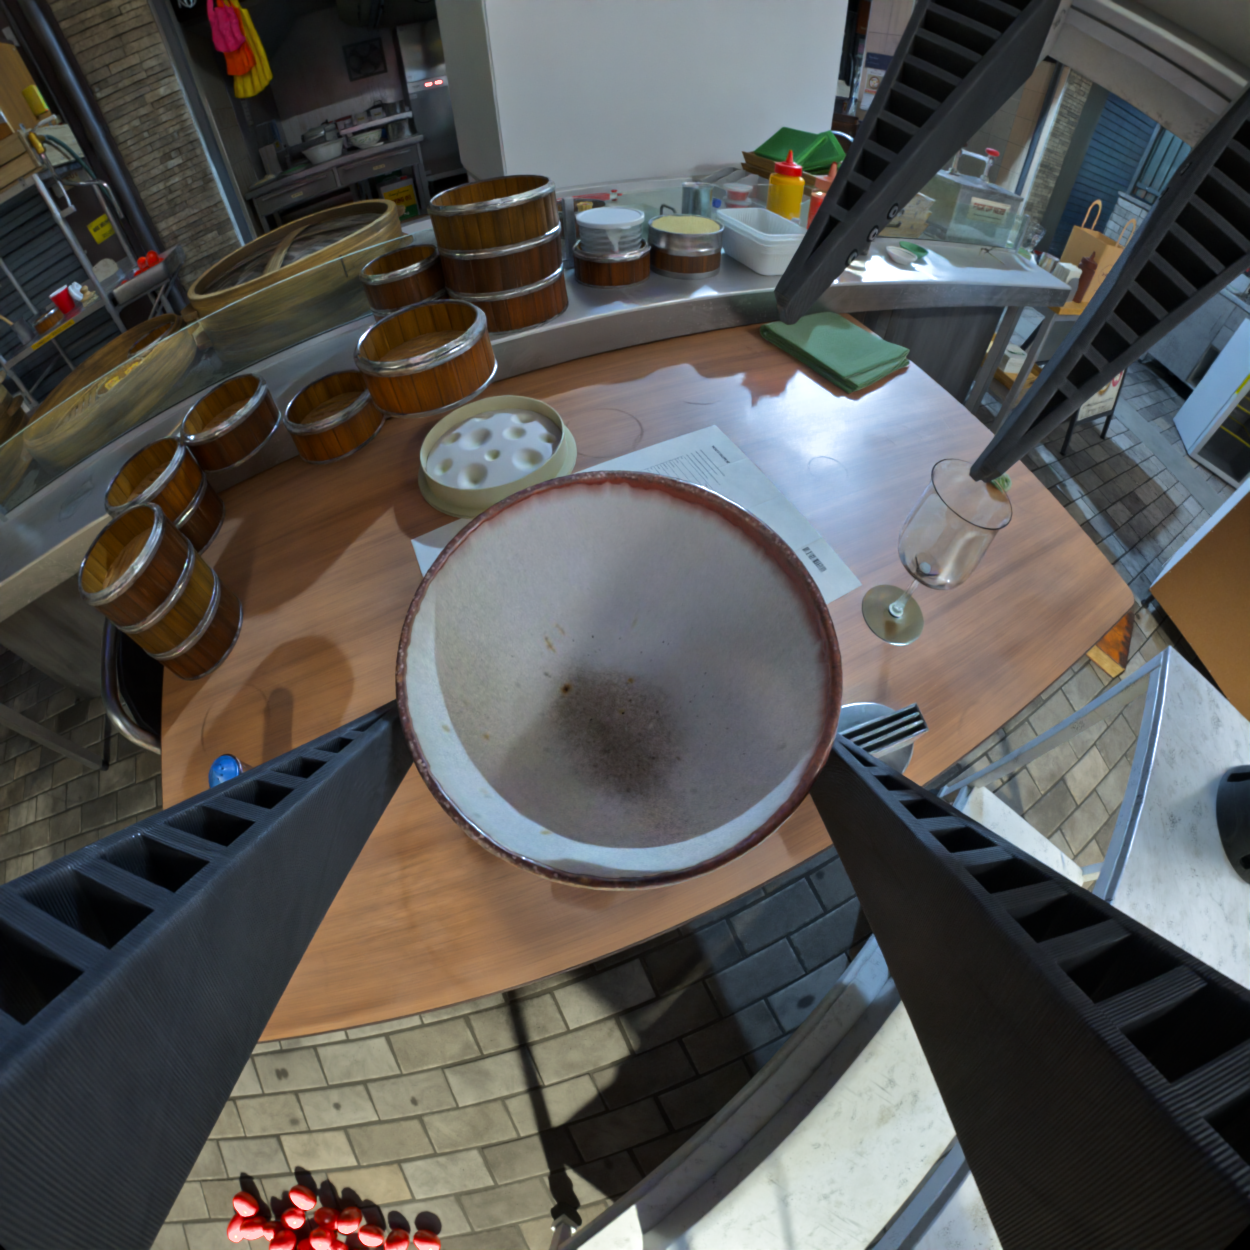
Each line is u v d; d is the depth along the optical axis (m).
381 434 0.713
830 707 0.086
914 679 0.485
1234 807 0.316
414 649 0.091
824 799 0.087
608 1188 0.681
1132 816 0.369
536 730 0.127
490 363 0.467
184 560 0.442
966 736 0.448
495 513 0.101
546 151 1.098
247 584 0.576
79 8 0.588
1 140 0.601
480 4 0.711
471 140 1.319
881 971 0.754
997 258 1.042
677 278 0.794
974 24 0.051
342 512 0.631
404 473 0.663
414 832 0.423
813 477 0.635
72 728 1.249
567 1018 0.911
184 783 0.437
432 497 0.628
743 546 0.108
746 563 0.110
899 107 0.066
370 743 0.076
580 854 0.090
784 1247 0.419
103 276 1.264
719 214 0.795
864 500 0.614
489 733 0.114
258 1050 0.805
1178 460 1.892
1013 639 0.502
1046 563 0.558
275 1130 0.694
